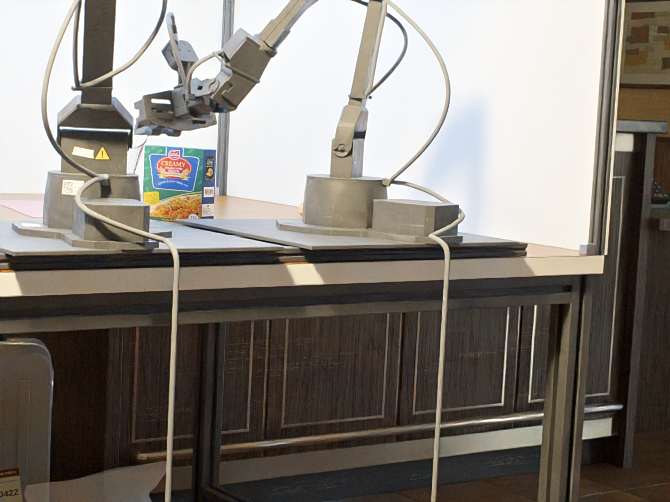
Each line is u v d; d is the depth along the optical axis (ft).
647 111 29.021
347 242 6.573
